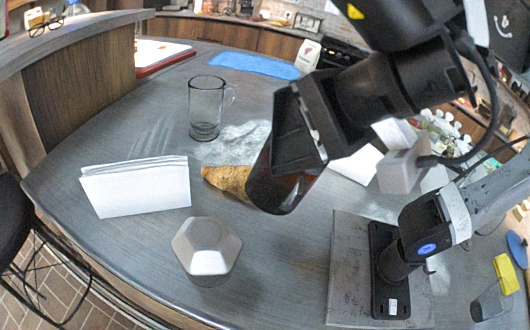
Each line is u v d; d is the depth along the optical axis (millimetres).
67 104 392
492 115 90
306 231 383
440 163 144
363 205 454
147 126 497
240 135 538
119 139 446
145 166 283
